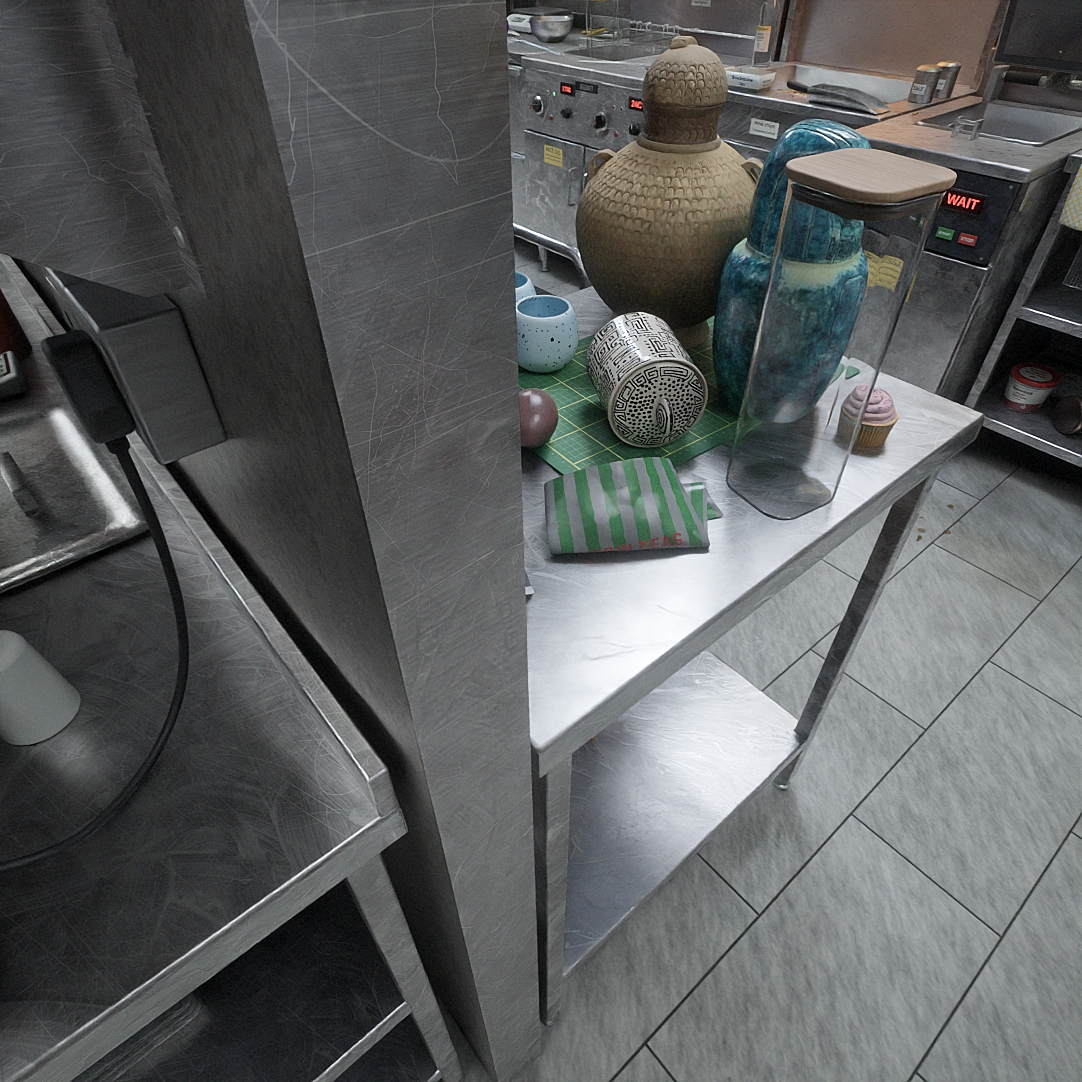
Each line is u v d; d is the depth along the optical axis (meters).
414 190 0.221
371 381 0.247
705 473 0.760
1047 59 1.993
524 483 0.749
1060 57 1.967
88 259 0.293
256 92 0.184
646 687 0.584
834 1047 1.118
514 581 0.371
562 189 3.055
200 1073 0.695
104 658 0.578
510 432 0.308
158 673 0.567
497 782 0.486
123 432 0.397
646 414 0.747
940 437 0.807
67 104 0.263
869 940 1.233
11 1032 0.386
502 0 0.207
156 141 0.268
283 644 0.524
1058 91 2.110
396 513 0.289
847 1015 1.150
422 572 0.319
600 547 0.655
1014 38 2.019
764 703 1.365
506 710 0.440
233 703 0.545
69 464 0.778
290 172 0.194
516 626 0.395
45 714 0.513
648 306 0.888
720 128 2.420
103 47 0.261
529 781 0.521
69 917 0.430
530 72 2.902
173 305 0.373
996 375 2.348
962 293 1.865
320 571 0.392
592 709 0.539
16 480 0.715
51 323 0.935
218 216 0.254
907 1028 1.136
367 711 0.477
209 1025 0.725
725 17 2.805
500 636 0.390
